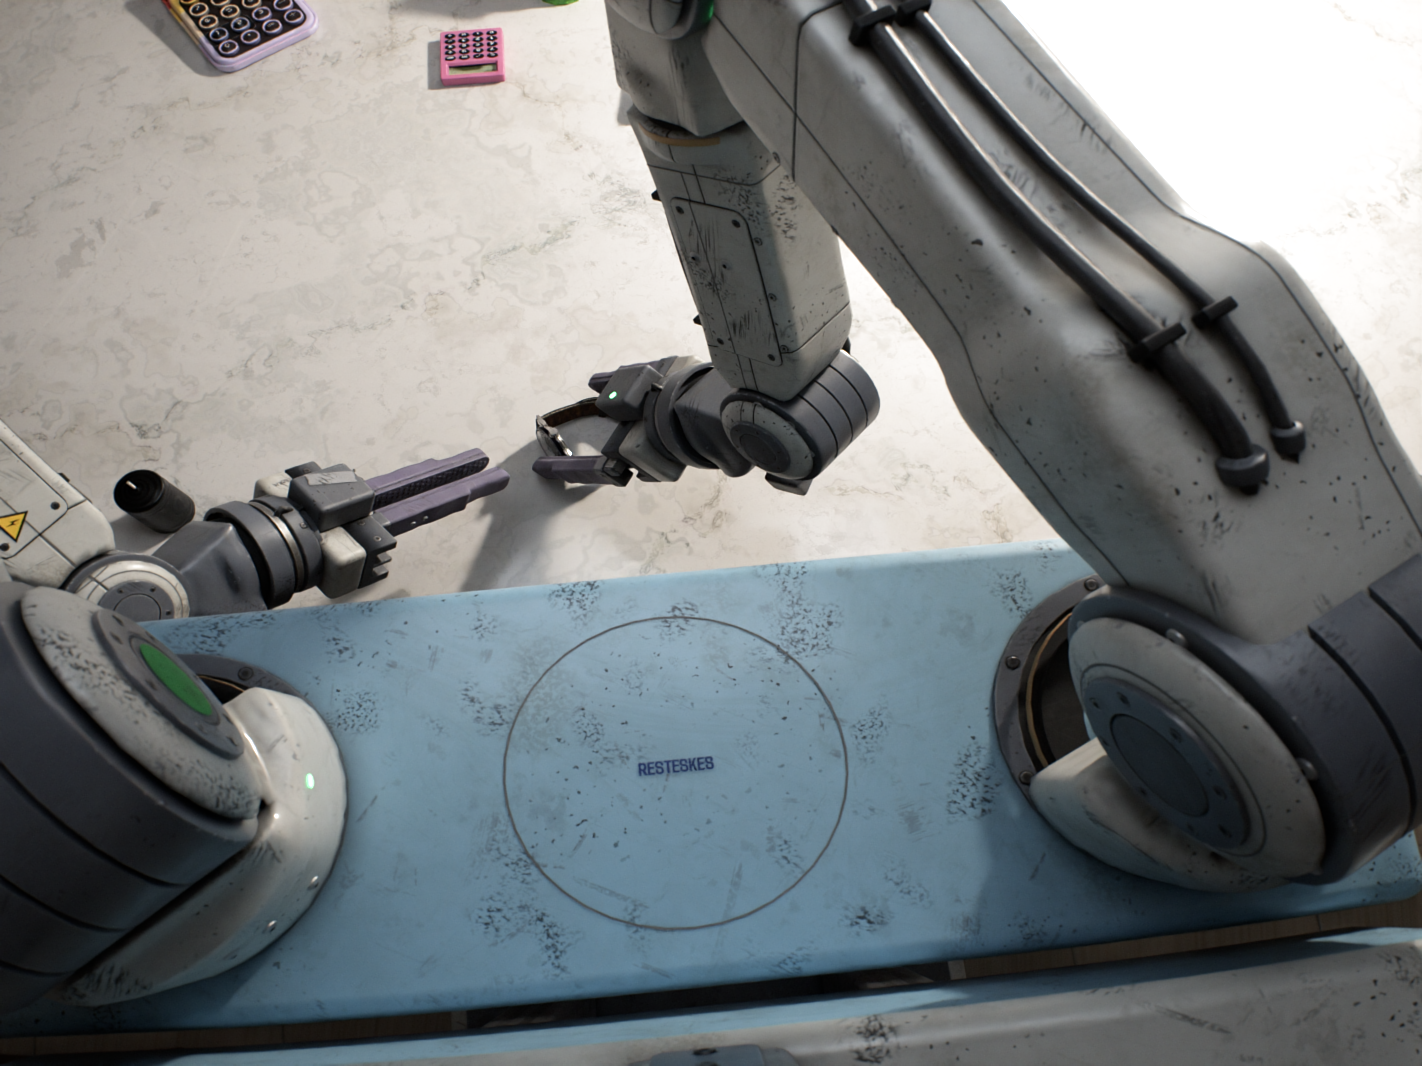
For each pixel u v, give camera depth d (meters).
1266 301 0.285
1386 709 0.272
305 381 0.832
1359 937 0.383
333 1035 1.407
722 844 0.407
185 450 0.812
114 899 0.288
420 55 0.940
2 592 0.301
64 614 0.301
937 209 0.301
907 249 0.327
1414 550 0.288
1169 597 0.299
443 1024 1.414
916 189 0.304
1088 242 0.295
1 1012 0.291
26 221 0.883
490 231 0.878
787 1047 0.313
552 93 0.926
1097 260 0.292
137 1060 0.375
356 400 0.826
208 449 0.812
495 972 0.392
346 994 0.389
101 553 0.547
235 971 0.391
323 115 0.918
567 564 0.782
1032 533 0.791
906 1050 0.311
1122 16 0.959
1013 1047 0.311
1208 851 0.348
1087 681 0.336
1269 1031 0.312
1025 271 0.292
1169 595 0.299
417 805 0.412
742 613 0.438
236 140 0.910
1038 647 0.433
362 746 0.419
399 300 0.856
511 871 0.404
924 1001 0.364
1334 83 0.937
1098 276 0.278
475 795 0.413
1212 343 0.282
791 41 0.315
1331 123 0.921
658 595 0.440
